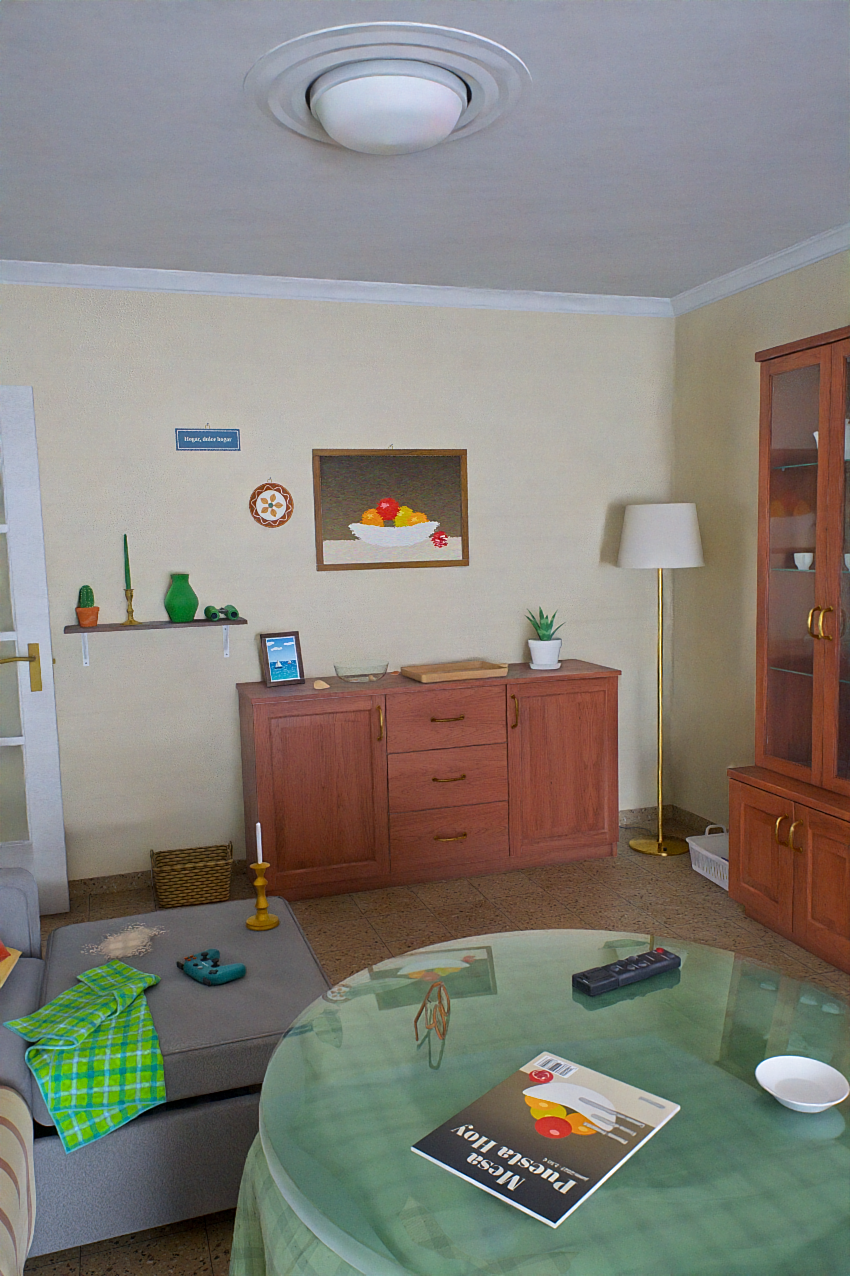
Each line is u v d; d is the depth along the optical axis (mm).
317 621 4278
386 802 3996
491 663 4335
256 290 4040
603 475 4640
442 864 4102
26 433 3661
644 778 4880
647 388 4666
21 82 2290
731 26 2118
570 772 4250
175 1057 1983
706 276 4203
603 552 4682
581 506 4621
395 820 4016
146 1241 2070
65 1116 1920
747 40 2181
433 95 2280
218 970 2252
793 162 2917
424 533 4386
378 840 4002
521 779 4186
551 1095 1241
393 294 4213
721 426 4375
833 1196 1058
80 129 2552
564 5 2012
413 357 4294
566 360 4521
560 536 4602
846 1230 1014
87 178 2893
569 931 3583
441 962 1665
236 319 4044
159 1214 2001
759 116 2583
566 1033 1412
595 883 4060
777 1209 1041
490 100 2408
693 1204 1052
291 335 4120
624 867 4243
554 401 4523
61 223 3292
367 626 4352
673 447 4735
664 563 4180
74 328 3856
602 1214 1039
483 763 4114
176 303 3965
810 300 3800
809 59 2280
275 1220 1122
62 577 3934
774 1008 1466
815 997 1513
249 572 4165
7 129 2545
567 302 4463
